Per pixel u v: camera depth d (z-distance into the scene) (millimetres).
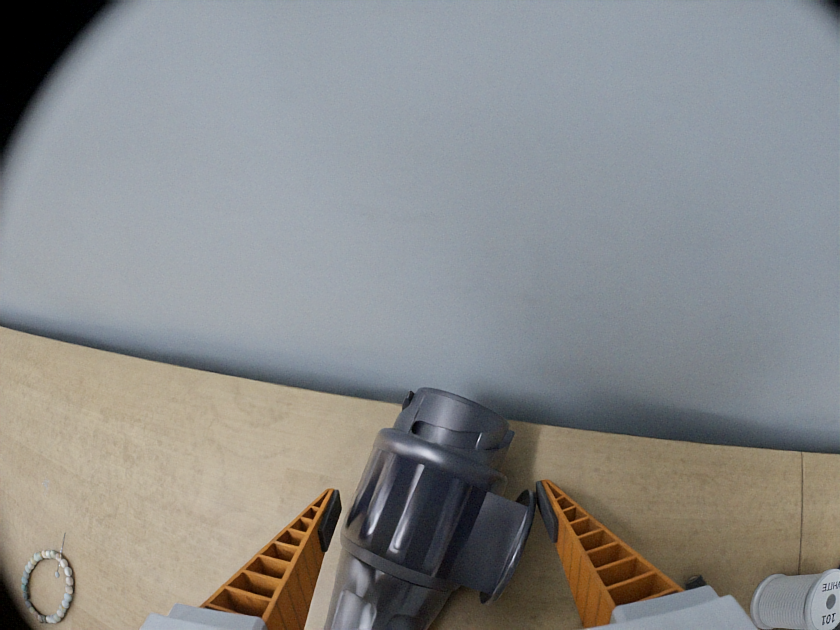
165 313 220
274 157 113
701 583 191
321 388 297
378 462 172
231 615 88
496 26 73
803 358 170
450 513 161
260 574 113
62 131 90
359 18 72
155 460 212
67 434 212
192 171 117
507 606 196
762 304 142
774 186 94
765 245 115
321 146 109
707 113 81
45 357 230
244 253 159
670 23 63
